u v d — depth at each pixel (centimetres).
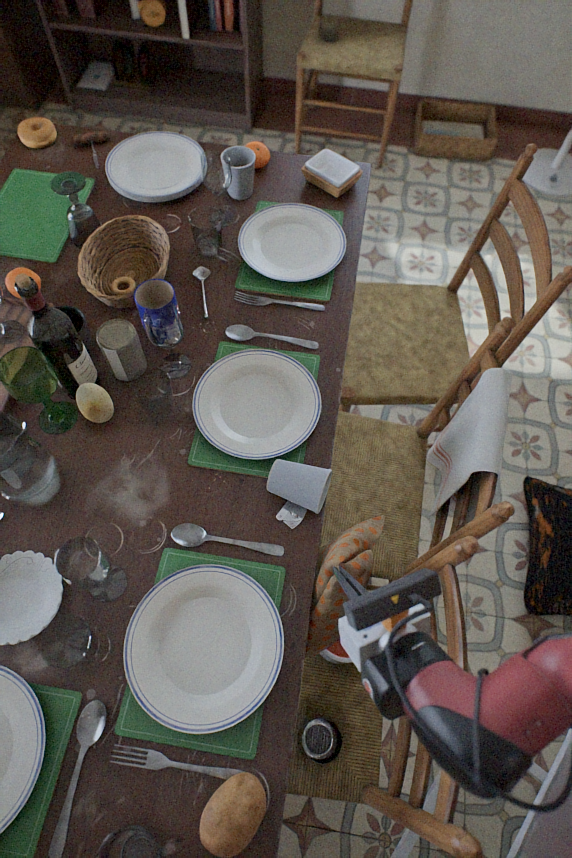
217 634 89.3
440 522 115.2
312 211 133.3
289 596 93.4
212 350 116.6
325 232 131.0
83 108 274.8
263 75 278.6
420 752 87.8
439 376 153.5
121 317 120.1
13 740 81.6
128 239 128.1
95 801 79.3
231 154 133.4
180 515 99.6
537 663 59.3
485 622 165.4
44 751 81.5
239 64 273.7
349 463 140.8
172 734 82.9
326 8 248.3
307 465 98.4
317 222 132.2
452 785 73.8
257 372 112.7
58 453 104.7
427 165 262.1
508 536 178.0
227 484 102.6
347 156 263.7
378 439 143.8
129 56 262.7
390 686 63.5
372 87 275.3
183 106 264.4
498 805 144.0
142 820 78.4
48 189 137.4
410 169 260.5
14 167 141.8
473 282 228.4
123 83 268.2
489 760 55.1
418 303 165.5
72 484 101.8
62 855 76.3
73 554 95.8
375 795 99.9
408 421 196.9
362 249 235.6
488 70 260.1
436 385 152.0
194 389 112.0
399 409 199.1
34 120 144.6
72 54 263.8
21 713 82.3
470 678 62.4
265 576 94.2
